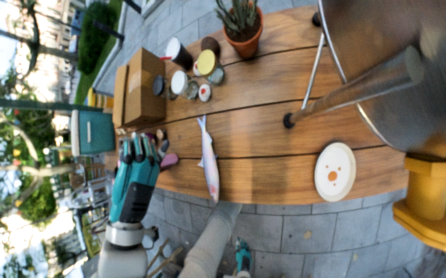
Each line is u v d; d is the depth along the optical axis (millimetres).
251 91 328
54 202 9317
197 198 1379
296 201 281
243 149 344
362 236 596
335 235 736
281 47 284
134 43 1985
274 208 1009
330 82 232
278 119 300
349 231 670
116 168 238
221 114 370
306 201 268
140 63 354
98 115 621
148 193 114
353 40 57
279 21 280
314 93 254
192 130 419
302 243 881
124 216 89
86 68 3218
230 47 349
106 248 72
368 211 586
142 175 106
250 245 1113
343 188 218
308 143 266
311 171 263
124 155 97
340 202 732
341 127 224
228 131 362
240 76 340
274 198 308
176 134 453
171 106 461
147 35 1773
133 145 114
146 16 1768
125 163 94
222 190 377
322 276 758
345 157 218
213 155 355
